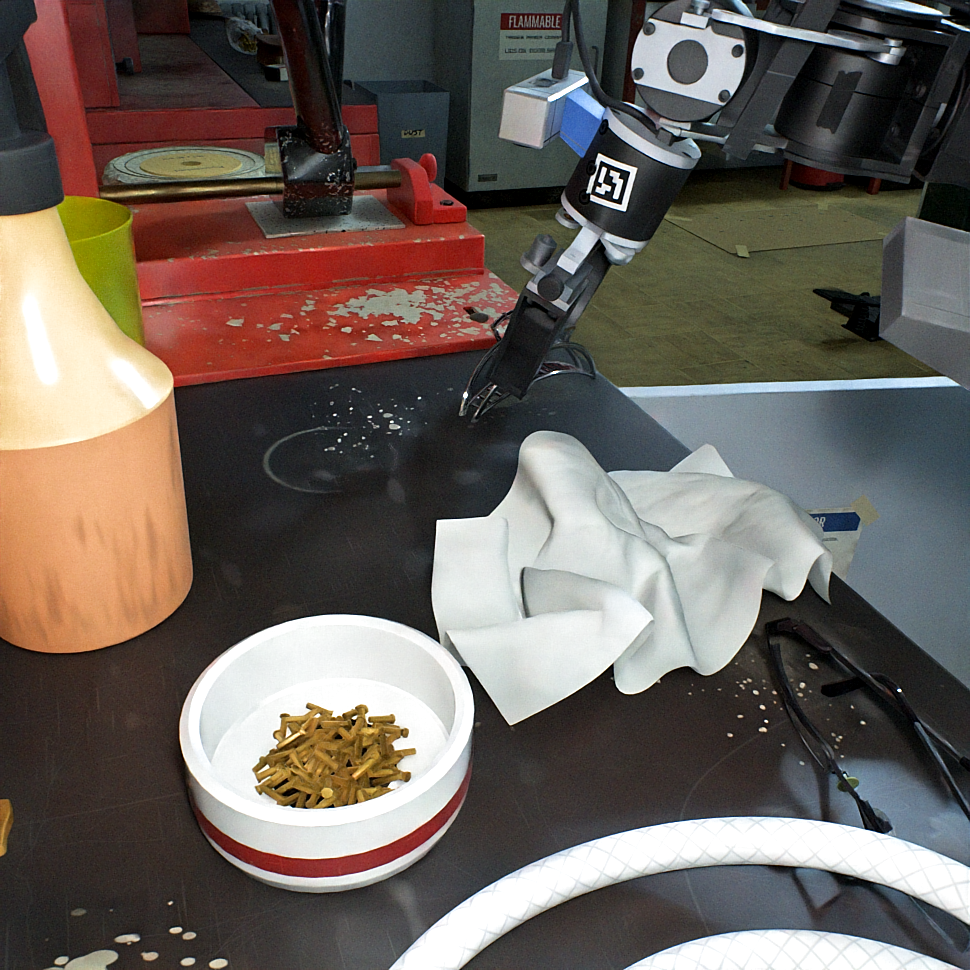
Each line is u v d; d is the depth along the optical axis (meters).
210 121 1.467
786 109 0.479
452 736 0.300
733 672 0.384
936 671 0.390
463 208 0.782
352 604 0.412
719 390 0.700
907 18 0.474
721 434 0.714
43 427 0.326
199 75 1.724
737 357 2.825
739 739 0.353
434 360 0.641
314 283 0.726
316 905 0.287
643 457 0.536
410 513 0.477
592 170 0.491
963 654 0.891
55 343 0.330
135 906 0.285
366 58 4.034
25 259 0.320
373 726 0.336
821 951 0.266
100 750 0.336
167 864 0.297
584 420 0.573
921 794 0.334
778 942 0.268
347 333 0.655
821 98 0.461
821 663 0.391
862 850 0.269
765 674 0.384
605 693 0.371
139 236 0.721
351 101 1.547
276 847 0.276
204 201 0.812
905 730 0.360
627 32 3.882
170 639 0.388
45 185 0.315
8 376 0.326
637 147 0.473
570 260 0.475
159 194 0.723
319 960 0.272
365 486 0.497
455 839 0.310
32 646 0.375
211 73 1.749
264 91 1.594
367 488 0.495
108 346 0.346
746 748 0.349
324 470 0.510
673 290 3.319
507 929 0.276
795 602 0.426
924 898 0.259
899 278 0.194
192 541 0.448
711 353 2.844
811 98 0.464
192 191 0.731
